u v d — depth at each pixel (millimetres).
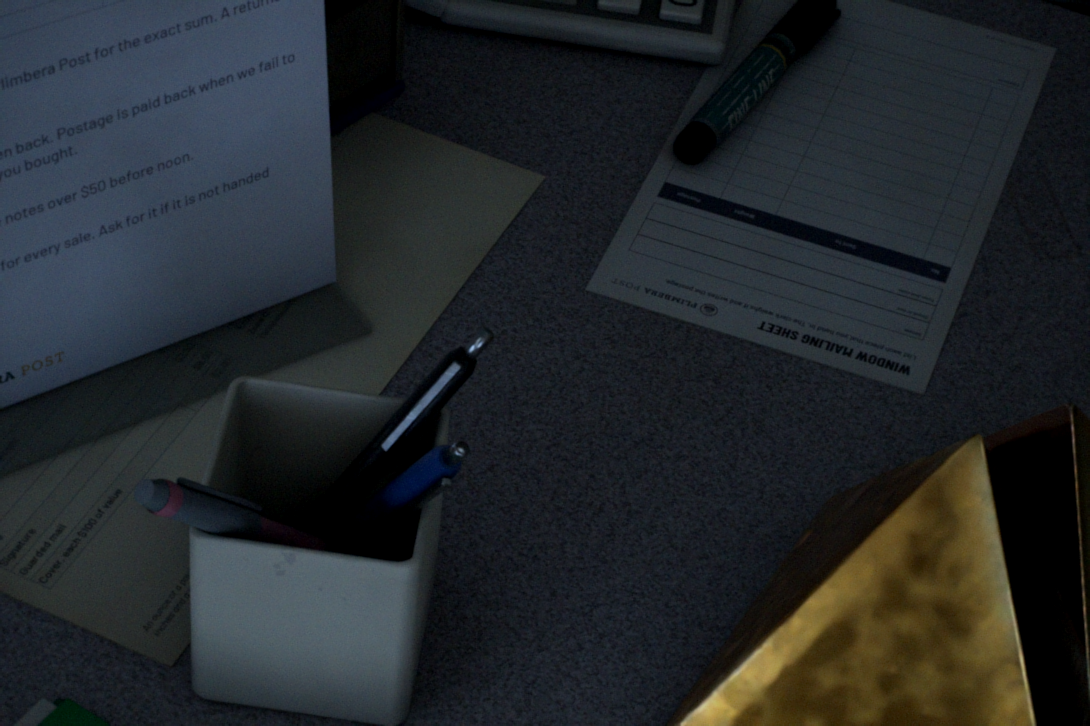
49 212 927
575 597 929
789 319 1041
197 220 969
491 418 990
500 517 954
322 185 996
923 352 1033
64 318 959
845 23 1185
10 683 882
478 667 903
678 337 1030
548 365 1013
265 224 990
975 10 1202
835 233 1081
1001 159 1124
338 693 870
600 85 1140
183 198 960
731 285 1053
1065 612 869
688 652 915
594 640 916
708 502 967
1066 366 1035
